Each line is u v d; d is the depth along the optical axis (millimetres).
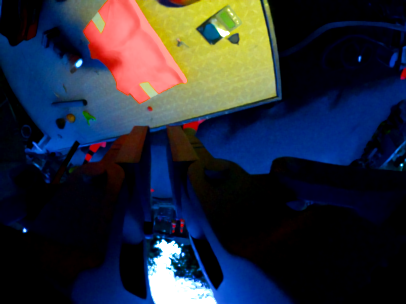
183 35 420
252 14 369
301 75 1509
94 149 2279
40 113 716
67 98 593
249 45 436
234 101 588
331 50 1246
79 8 305
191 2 302
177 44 440
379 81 1366
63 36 362
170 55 445
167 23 393
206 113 634
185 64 487
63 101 610
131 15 348
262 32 404
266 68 487
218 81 530
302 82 1570
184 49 452
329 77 1482
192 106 610
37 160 3273
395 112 1707
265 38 416
